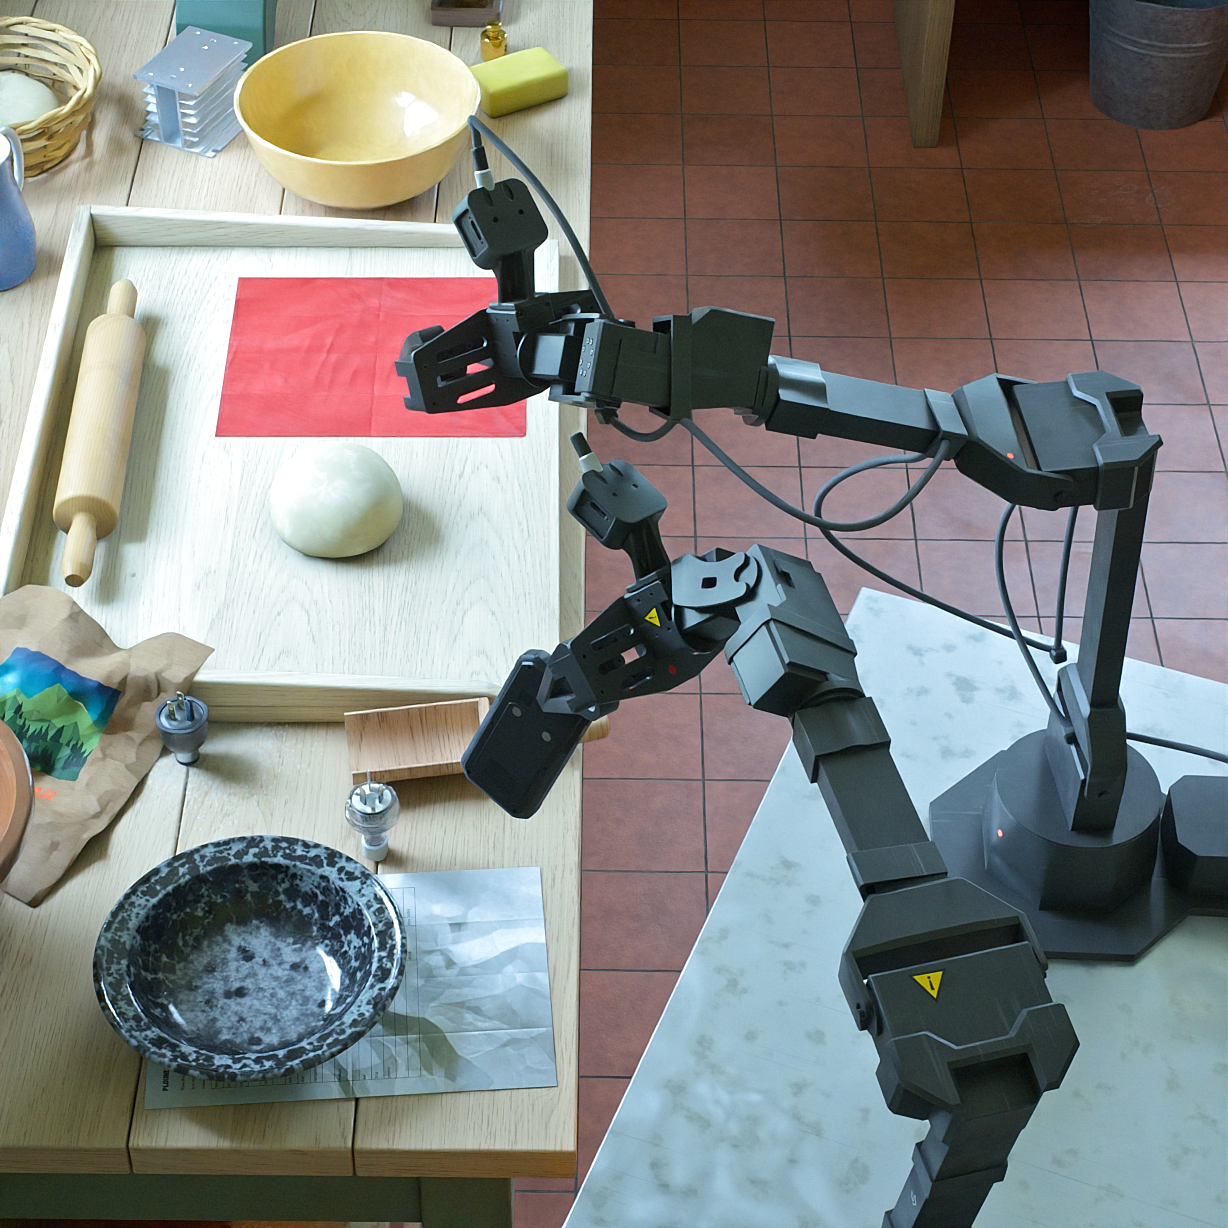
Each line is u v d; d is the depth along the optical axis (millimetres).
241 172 2678
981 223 3998
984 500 3524
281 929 1942
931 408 1625
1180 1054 1826
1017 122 4206
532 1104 1835
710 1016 1846
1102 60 4153
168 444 2328
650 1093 1797
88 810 2023
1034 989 1309
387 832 2020
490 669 2125
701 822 3091
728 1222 1722
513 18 2906
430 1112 1829
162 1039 1815
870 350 3763
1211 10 4002
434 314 2472
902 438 1614
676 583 1542
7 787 1863
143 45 2855
